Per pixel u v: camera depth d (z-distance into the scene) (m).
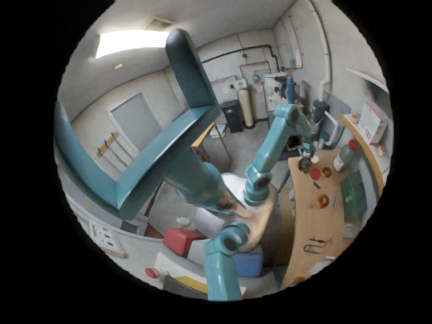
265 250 0.497
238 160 1.916
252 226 0.332
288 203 0.813
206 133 1.231
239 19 0.758
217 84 2.283
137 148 1.560
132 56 0.633
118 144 1.103
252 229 0.317
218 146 2.447
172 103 2.614
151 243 0.373
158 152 0.054
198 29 0.855
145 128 1.813
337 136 0.493
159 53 1.083
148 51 0.802
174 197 1.561
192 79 0.079
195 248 0.447
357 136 0.159
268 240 0.616
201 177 0.080
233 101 2.360
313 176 0.452
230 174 0.660
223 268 0.076
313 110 0.695
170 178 0.059
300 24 0.366
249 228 0.327
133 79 1.360
